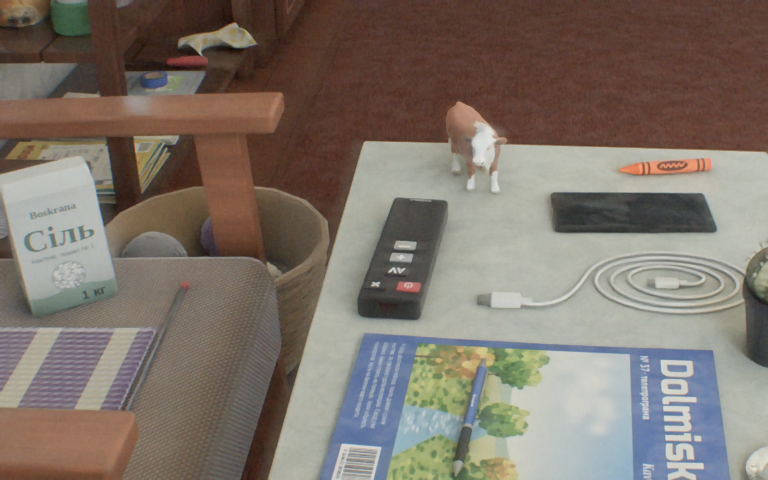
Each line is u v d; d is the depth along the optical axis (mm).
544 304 1018
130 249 1691
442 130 2524
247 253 1283
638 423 874
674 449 847
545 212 1175
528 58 2915
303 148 2437
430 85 2749
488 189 1217
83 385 1044
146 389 1048
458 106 1233
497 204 1188
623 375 928
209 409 1036
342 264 1080
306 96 2695
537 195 1207
